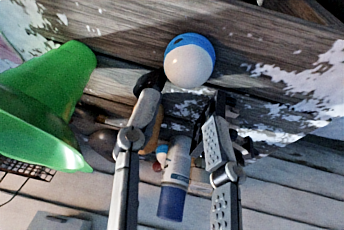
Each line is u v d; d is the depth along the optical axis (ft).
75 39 0.614
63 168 0.583
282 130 0.805
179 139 1.018
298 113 0.692
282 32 0.457
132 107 0.909
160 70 0.615
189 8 0.455
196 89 0.697
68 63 0.527
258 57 0.529
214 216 0.227
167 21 0.495
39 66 0.460
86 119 0.944
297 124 0.748
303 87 0.584
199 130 0.751
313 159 2.110
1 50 0.717
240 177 0.248
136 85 0.643
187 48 0.461
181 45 0.469
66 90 0.493
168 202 0.804
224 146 0.282
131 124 0.235
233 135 0.560
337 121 1.370
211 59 0.492
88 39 0.602
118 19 0.520
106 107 0.955
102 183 1.479
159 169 1.400
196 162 1.184
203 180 1.117
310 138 1.774
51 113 0.387
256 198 1.665
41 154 0.597
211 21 0.470
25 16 0.576
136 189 0.176
